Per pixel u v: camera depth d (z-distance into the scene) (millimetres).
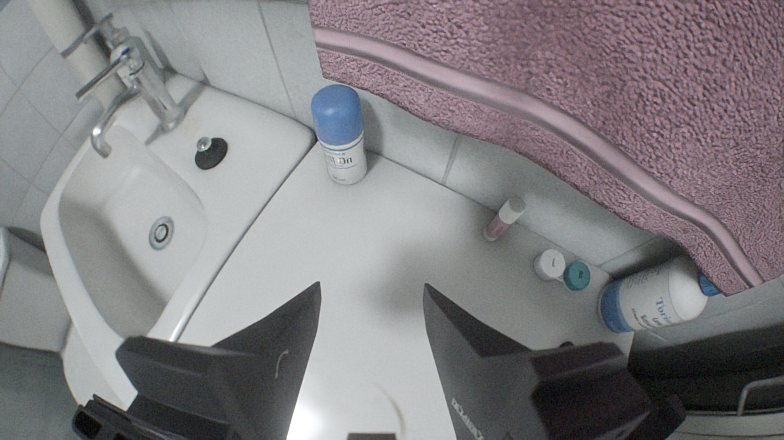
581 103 85
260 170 296
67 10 254
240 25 224
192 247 391
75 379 424
